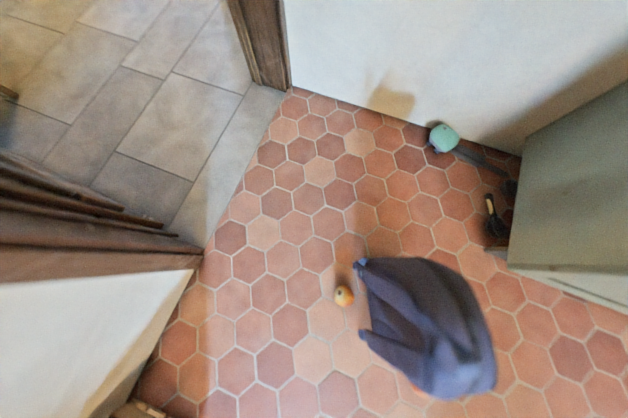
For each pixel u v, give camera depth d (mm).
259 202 846
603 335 700
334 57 787
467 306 380
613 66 523
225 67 1035
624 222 442
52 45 1095
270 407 664
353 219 820
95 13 1152
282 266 778
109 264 425
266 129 937
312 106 964
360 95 904
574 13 469
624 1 429
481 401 658
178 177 883
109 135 943
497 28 540
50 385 414
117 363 573
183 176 882
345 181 864
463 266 766
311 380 682
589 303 726
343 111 954
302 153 901
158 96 996
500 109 730
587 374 672
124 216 646
